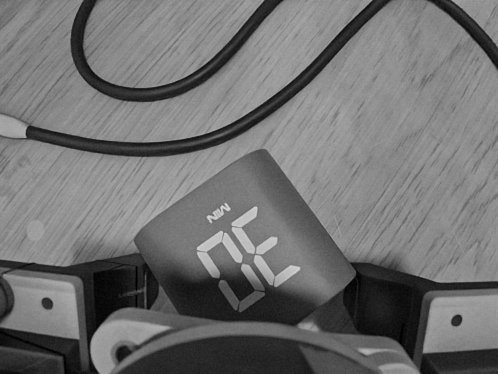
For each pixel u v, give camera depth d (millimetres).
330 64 205
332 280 122
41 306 77
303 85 197
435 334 76
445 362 72
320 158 193
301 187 190
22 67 213
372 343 60
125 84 206
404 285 118
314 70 197
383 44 207
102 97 205
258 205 128
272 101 193
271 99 194
